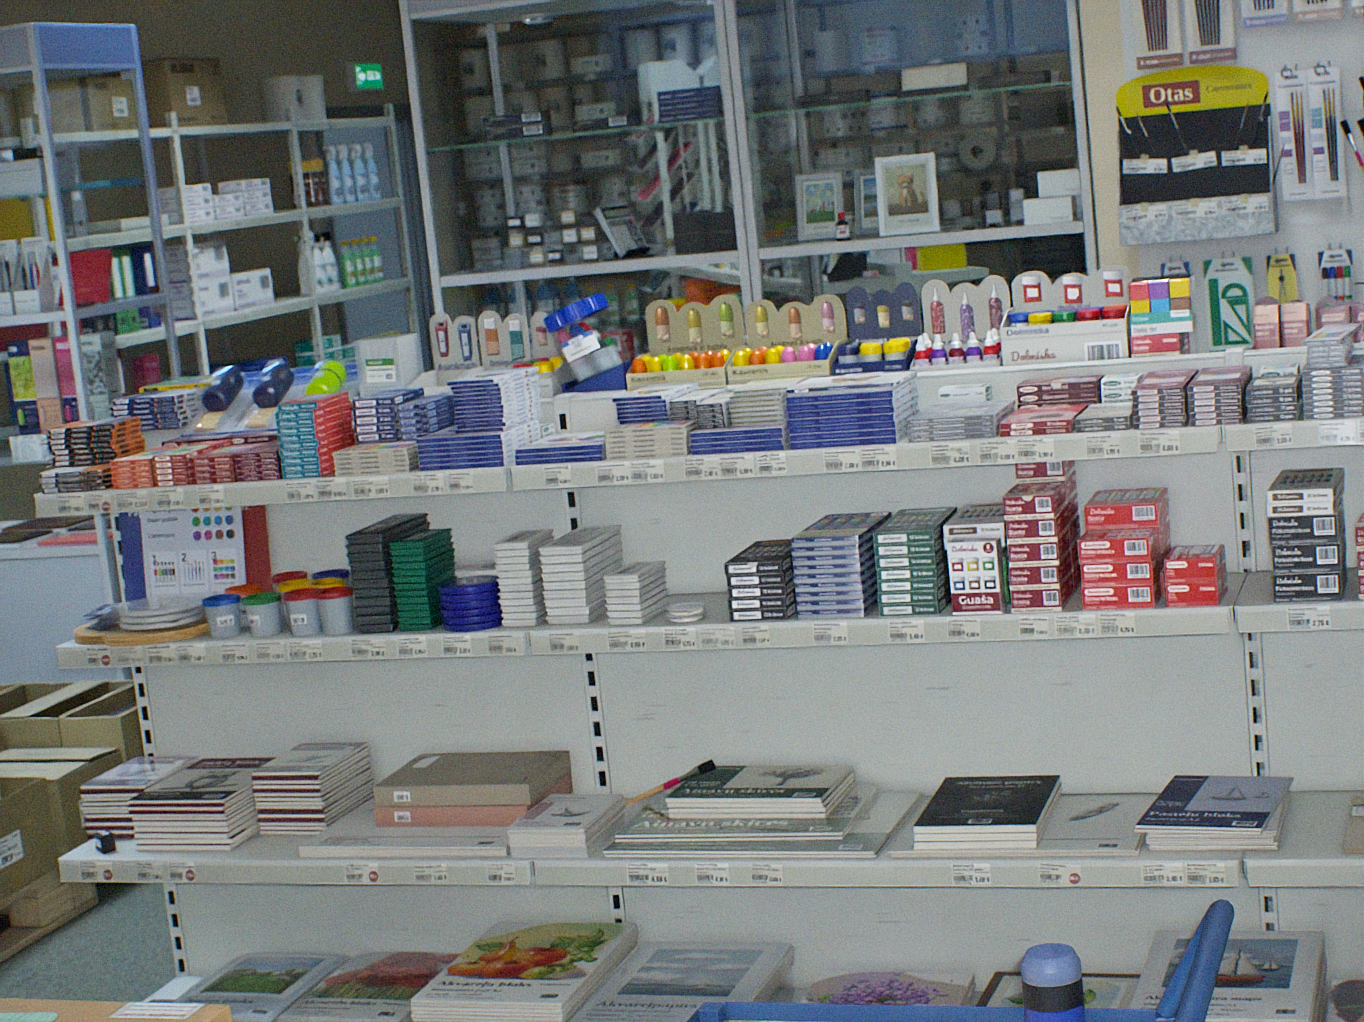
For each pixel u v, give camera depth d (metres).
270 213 9.970
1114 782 4.255
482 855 4.279
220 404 4.699
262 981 4.553
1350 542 4.047
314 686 4.734
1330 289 5.516
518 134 6.296
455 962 4.471
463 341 4.728
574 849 4.210
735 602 4.136
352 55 11.828
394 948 4.786
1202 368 4.043
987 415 3.926
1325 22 5.458
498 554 4.286
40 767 6.034
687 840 4.193
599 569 4.325
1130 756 4.237
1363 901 4.152
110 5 9.722
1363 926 4.160
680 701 4.491
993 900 4.367
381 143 12.423
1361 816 3.939
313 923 4.836
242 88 10.749
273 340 10.923
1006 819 3.991
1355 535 3.785
